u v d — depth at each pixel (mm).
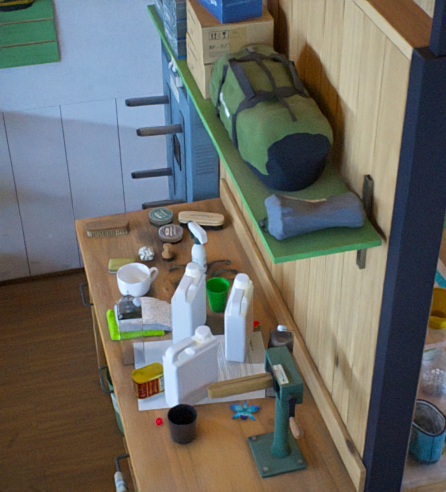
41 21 3944
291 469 2661
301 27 2489
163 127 3736
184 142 3769
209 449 2736
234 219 3571
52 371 4227
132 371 2873
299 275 2898
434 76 1831
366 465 2560
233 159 2405
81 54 4099
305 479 2648
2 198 4419
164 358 2749
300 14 2480
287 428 2640
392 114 1996
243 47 2588
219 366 3005
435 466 2682
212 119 2568
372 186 2172
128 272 3308
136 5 4033
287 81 2322
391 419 2425
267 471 2653
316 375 2847
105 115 4304
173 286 3326
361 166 2226
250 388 2506
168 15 2876
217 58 2591
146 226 3613
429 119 1890
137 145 4442
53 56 4049
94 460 3821
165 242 3513
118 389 2929
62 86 4164
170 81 3869
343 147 2325
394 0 2035
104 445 3883
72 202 4534
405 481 2640
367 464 2550
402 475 2583
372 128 2119
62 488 3710
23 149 4297
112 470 3780
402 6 2010
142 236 3562
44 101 4184
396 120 1981
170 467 2685
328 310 2666
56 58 4058
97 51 4110
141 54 4173
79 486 3718
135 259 3450
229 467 2683
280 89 2287
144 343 3092
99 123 4320
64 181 4453
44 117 4230
